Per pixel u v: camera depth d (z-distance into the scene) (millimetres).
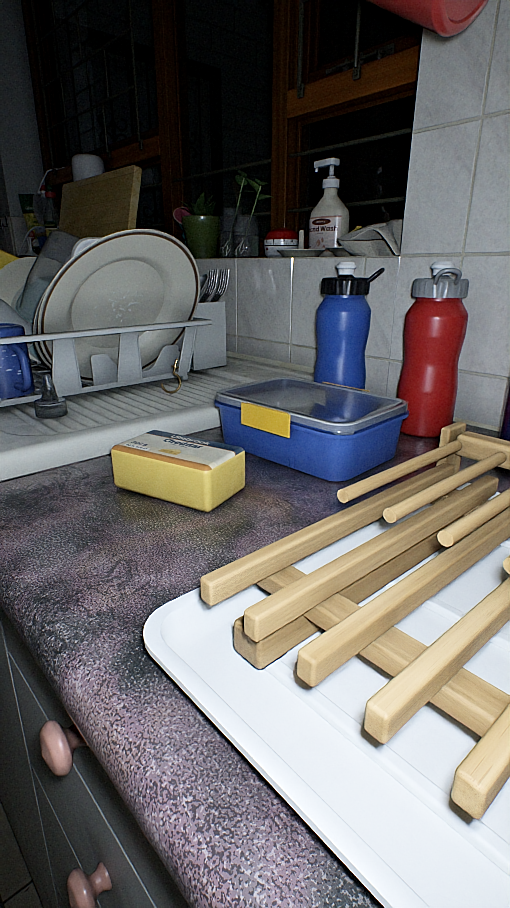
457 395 696
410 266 705
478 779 154
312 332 867
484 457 383
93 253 637
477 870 179
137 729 237
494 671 265
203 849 192
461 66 600
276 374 880
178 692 257
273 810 202
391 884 159
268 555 271
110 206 1293
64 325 694
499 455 366
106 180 1307
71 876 411
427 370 607
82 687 266
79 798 439
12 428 611
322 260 817
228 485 457
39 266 967
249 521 428
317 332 677
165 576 352
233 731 210
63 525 421
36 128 1826
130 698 254
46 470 534
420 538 309
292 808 203
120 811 346
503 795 204
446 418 626
